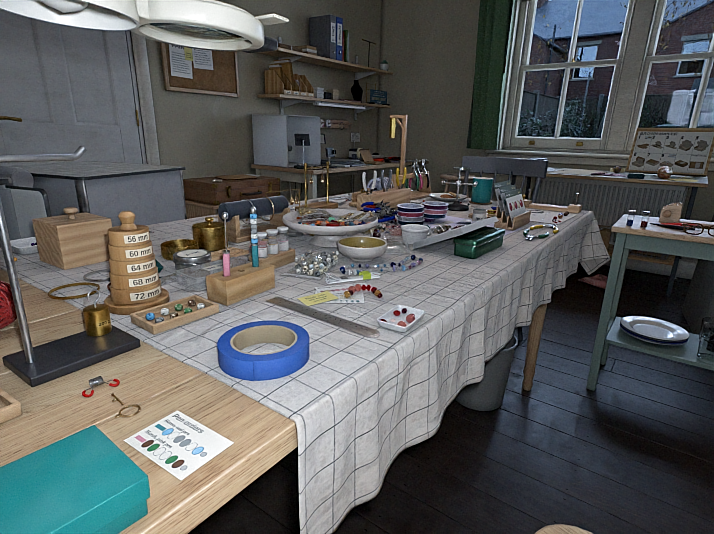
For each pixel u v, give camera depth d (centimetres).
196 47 49.2
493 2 360.5
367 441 56.3
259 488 133.3
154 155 277.5
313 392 49.2
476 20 387.1
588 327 249.6
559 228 137.5
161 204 161.4
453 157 426.1
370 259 98.4
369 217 115.0
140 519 33.5
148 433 42.4
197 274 81.0
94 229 90.6
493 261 100.8
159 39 46.6
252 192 292.8
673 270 294.5
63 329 63.2
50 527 28.9
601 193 352.1
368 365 55.0
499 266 97.2
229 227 110.9
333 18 350.4
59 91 233.8
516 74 384.7
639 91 339.5
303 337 56.4
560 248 132.4
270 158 327.6
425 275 89.8
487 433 159.9
